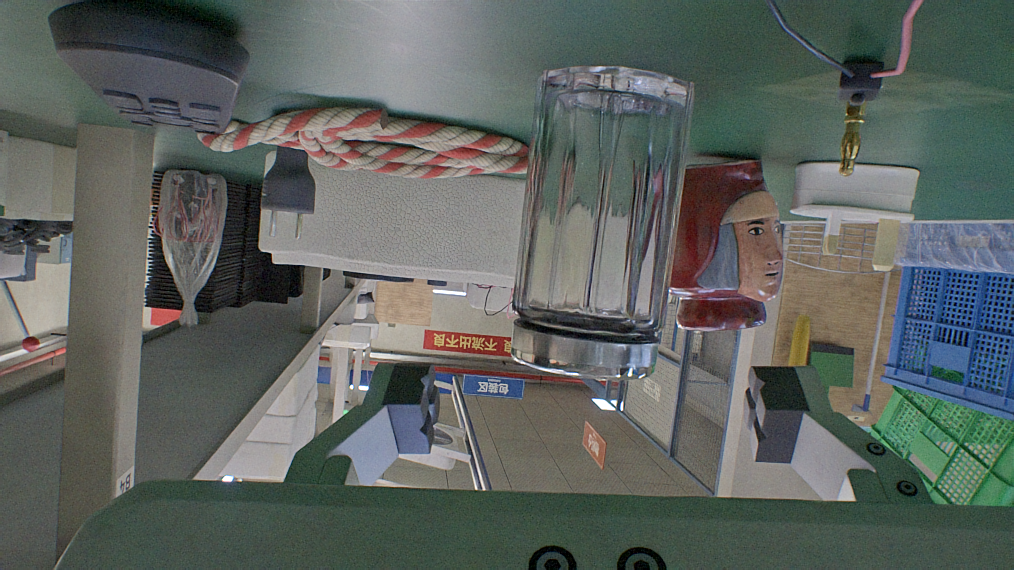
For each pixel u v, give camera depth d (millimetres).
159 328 1485
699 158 334
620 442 8592
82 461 519
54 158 766
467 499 134
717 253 302
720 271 302
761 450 165
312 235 559
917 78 160
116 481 527
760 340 3829
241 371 1250
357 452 165
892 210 292
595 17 143
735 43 149
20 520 611
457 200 568
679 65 172
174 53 162
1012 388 1760
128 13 157
